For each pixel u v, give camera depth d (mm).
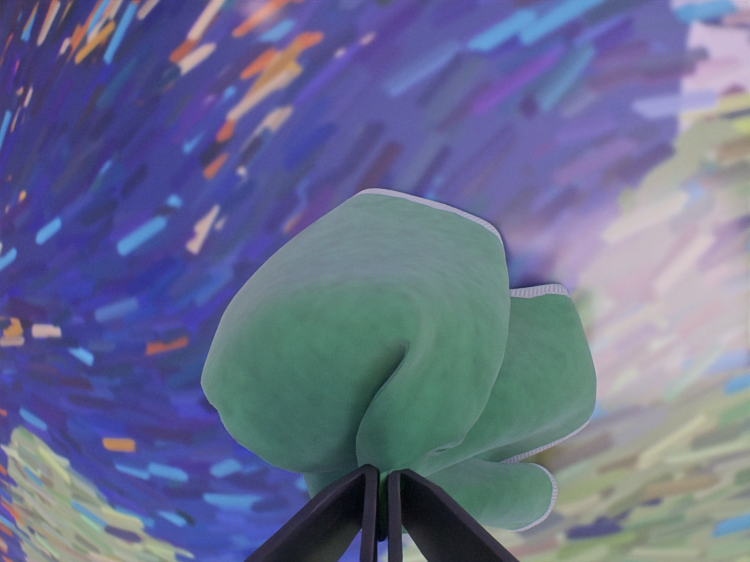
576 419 178
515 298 183
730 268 167
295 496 234
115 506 276
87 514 286
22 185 273
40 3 259
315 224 184
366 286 114
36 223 271
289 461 120
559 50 178
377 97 202
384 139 203
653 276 177
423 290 116
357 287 114
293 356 113
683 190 170
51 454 290
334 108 208
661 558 183
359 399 112
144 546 273
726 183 164
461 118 193
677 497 180
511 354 158
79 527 291
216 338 137
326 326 111
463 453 132
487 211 194
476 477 156
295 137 215
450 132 195
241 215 227
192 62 227
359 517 112
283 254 163
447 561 100
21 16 265
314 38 208
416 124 198
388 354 109
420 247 154
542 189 186
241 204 226
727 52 157
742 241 164
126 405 262
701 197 168
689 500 178
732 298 167
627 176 176
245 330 121
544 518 189
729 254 166
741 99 158
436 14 191
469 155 194
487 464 174
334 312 112
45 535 307
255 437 119
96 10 244
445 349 118
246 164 223
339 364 109
